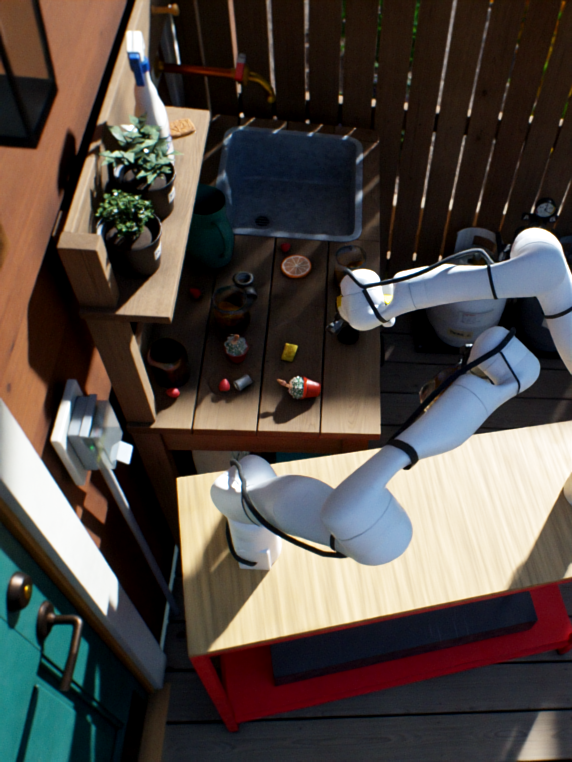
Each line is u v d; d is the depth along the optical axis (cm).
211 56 216.5
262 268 194.3
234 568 151.2
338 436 172.6
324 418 173.0
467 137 245.6
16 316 113.7
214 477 161.2
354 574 154.6
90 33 143.2
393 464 95.5
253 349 180.2
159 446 174.4
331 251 201.5
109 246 131.5
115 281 131.7
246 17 207.5
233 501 121.5
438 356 295.9
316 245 201.8
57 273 130.8
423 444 98.2
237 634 144.4
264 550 144.5
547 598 232.7
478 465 173.4
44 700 134.0
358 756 213.6
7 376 113.1
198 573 149.5
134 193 138.1
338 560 155.6
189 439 175.1
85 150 143.4
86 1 141.3
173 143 157.8
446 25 212.9
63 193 130.8
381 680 211.5
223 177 209.6
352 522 91.6
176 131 159.0
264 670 207.9
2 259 103.7
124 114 149.2
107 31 152.2
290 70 221.7
